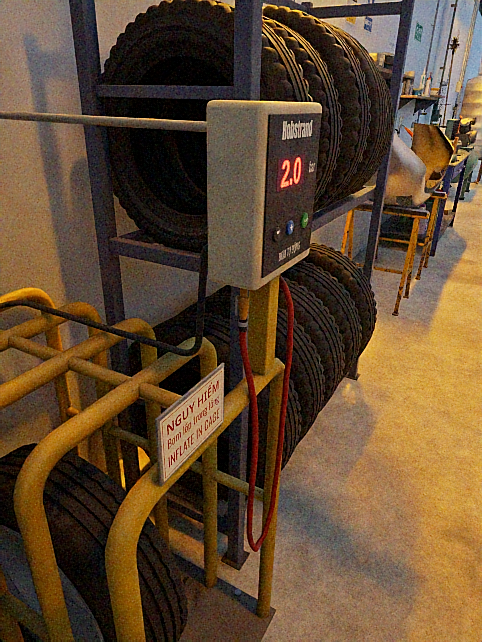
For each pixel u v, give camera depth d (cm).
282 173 66.4
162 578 94.6
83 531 89.4
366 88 131.3
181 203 134.3
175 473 64.5
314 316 164.4
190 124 75.3
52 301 129.0
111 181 118.5
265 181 63.1
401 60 183.9
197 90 95.0
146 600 90.5
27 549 69.8
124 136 118.0
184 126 75.9
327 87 112.8
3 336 97.8
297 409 140.0
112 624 87.5
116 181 122.4
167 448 60.0
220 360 129.0
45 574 72.5
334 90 116.9
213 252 69.9
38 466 66.3
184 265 112.9
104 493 95.7
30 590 119.3
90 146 112.9
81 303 115.4
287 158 66.7
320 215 153.7
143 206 121.9
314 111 72.3
